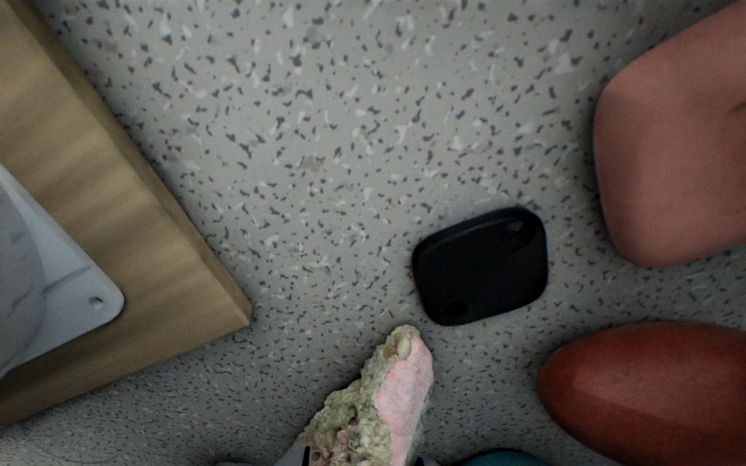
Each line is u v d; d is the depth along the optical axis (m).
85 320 0.153
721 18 0.091
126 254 0.138
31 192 0.126
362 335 0.175
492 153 0.125
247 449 0.236
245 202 0.140
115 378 0.180
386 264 0.152
